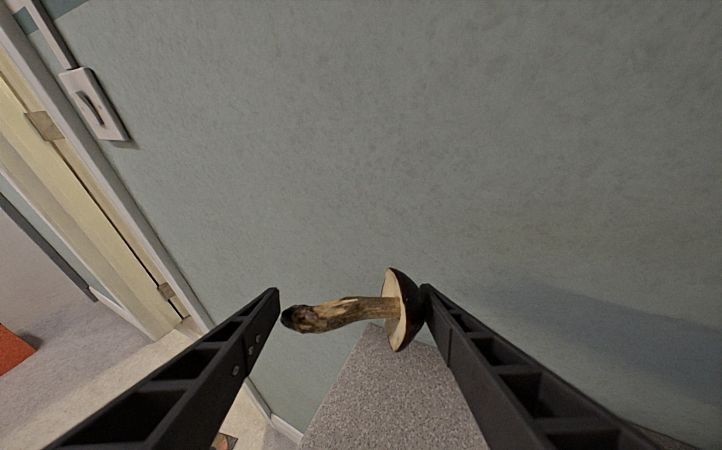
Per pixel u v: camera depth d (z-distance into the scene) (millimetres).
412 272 226
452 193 171
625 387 185
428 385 234
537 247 163
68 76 318
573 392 57
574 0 104
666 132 111
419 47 137
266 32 173
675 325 148
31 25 313
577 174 133
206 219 363
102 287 1376
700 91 101
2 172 878
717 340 142
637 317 156
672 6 94
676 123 108
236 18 179
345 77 164
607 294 157
